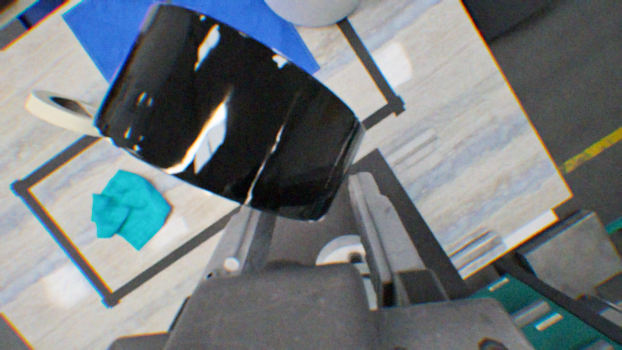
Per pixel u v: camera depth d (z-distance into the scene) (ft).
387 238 0.217
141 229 1.539
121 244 1.552
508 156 1.532
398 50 1.461
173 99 0.211
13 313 1.587
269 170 0.234
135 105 0.218
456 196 1.552
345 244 1.282
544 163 1.539
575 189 4.179
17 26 3.803
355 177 0.332
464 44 1.463
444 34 1.455
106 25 1.422
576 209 4.214
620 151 4.126
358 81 1.475
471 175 1.540
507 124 1.512
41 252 1.550
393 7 1.437
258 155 0.227
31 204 1.519
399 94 1.486
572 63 3.974
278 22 1.415
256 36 1.439
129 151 0.213
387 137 1.510
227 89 0.213
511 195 1.556
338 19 1.372
